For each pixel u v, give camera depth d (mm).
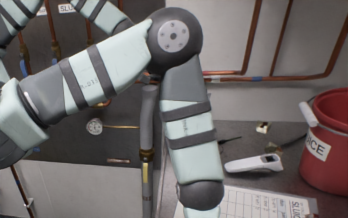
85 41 1018
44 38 1055
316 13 787
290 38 841
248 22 845
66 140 1345
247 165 805
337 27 793
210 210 413
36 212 1814
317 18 793
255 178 804
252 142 926
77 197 1599
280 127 964
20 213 1876
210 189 403
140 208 1507
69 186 1559
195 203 412
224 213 722
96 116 1210
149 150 1151
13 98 397
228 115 1045
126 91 1096
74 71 393
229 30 872
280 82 924
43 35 1049
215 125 1029
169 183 839
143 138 1123
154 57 378
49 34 1040
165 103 392
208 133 387
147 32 374
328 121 636
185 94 384
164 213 756
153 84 1047
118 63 383
